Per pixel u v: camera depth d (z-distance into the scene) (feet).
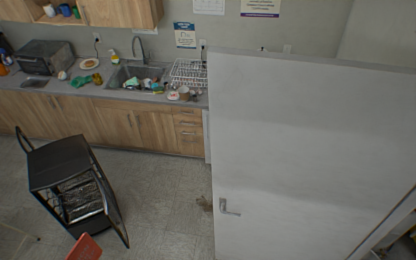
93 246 4.427
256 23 8.081
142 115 8.866
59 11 8.388
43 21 7.936
